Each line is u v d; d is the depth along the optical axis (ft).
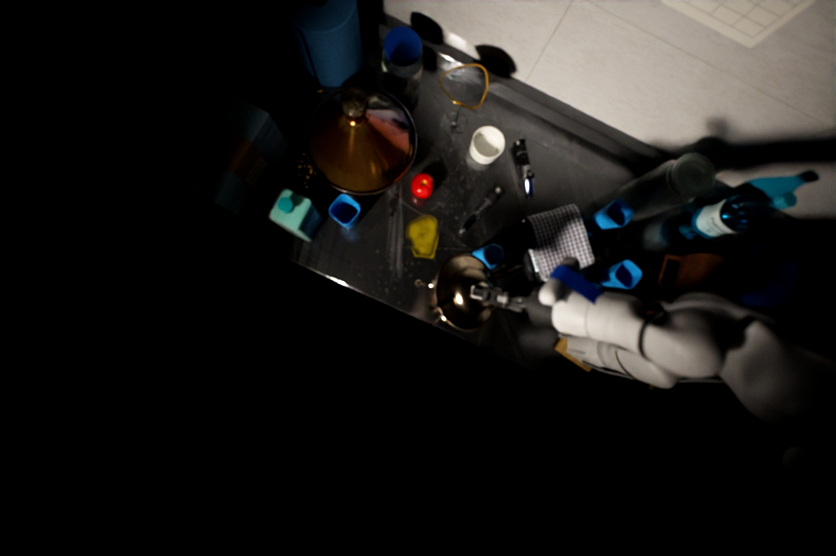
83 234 5.651
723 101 2.587
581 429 6.129
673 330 1.350
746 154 2.937
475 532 5.840
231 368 5.696
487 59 3.172
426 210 3.227
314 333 5.853
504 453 5.980
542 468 6.018
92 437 5.441
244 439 5.633
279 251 3.083
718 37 2.205
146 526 5.414
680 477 6.221
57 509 5.325
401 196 3.217
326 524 5.645
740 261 3.371
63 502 5.339
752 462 3.322
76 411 5.449
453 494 5.855
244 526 5.537
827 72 2.129
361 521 5.695
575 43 2.658
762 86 2.368
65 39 5.856
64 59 5.830
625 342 1.536
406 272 3.168
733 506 6.267
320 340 5.853
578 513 6.014
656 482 6.176
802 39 2.028
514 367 6.107
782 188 3.110
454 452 5.908
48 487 5.337
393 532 4.029
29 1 5.851
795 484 3.343
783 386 1.211
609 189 3.403
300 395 5.759
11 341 5.442
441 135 3.294
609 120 3.230
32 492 5.313
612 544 6.026
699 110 2.740
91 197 5.704
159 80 3.591
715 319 1.328
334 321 5.896
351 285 3.116
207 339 5.697
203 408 5.614
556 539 5.949
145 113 5.880
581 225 3.088
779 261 3.307
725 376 1.872
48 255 5.582
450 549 5.785
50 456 5.371
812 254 3.545
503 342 3.198
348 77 3.166
